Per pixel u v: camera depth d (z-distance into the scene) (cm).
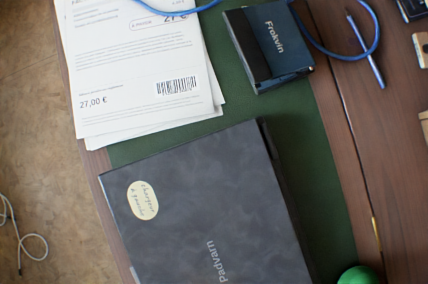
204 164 47.6
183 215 47.4
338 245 50.8
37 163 127.1
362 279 45.3
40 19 129.2
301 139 51.3
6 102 127.9
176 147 47.8
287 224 47.4
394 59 51.8
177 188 47.5
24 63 128.4
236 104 51.5
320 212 51.0
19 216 126.3
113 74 51.1
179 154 47.7
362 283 45.0
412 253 50.7
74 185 126.8
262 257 47.2
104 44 51.3
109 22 51.5
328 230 50.9
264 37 45.2
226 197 47.5
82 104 51.0
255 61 43.8
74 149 127.3
